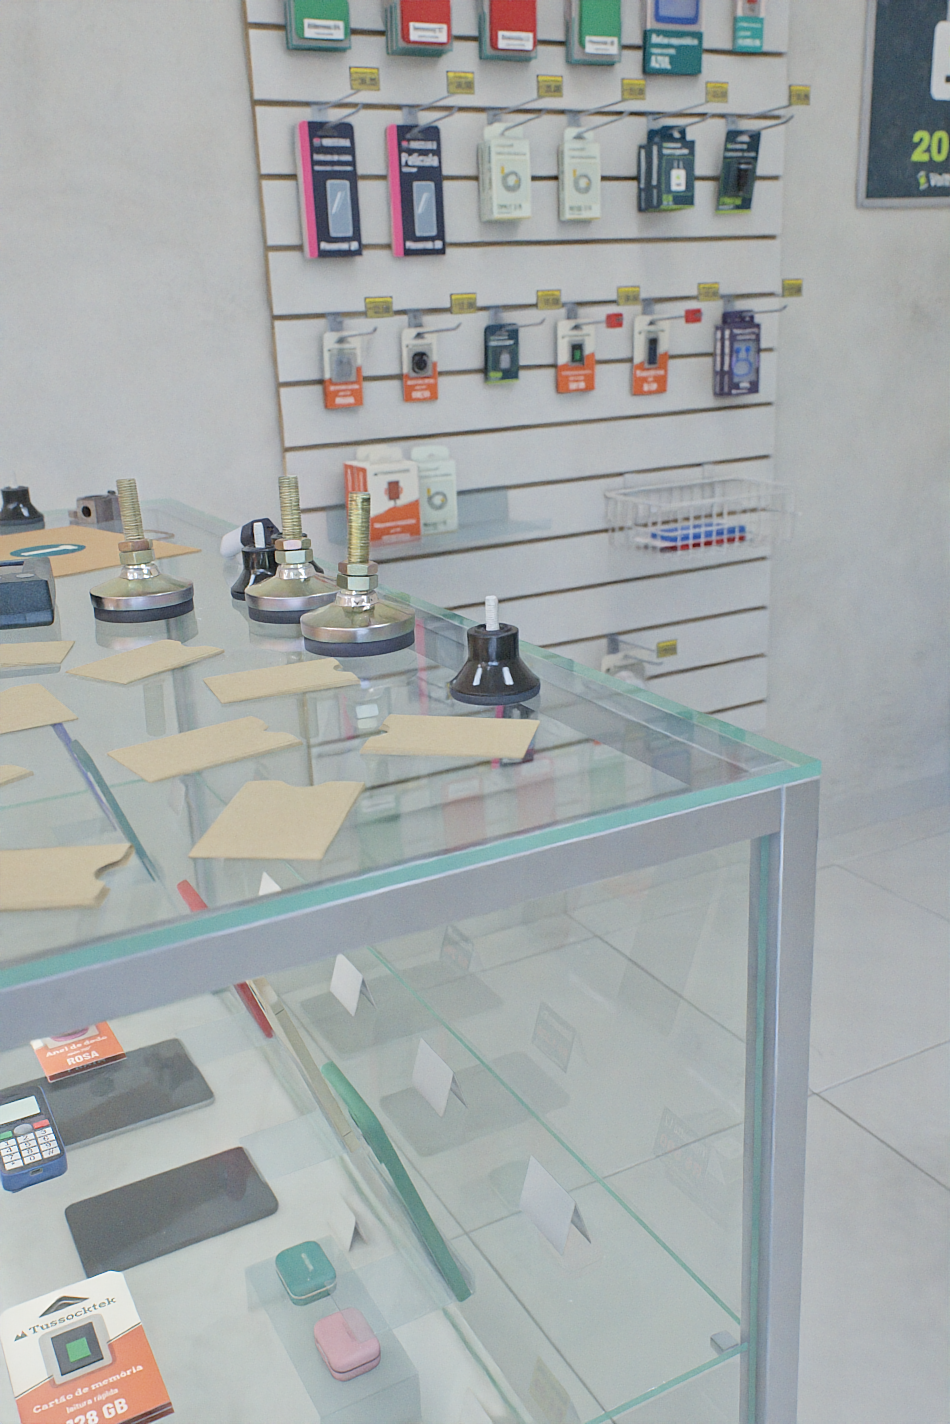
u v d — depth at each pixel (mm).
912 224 2580
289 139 1952
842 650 2780
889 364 2642
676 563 2490
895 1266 1637
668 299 2350
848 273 2535
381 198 2040
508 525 2294
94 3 1802
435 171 2057
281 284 1999
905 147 2512
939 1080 2009
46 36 1784
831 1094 1984
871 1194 1765
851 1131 1896
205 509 2047
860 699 2842
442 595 2266
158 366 1960
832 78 2405
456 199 2099
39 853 572
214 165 1927
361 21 1960
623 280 2282
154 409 1972
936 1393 1452
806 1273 1630
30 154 1810
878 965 2349
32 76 1788
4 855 572
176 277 1941
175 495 2020
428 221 2072
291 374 2041
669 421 2401
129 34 1832
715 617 2585
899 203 2541
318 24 1892
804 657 2733
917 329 2654
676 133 2259
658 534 2237
